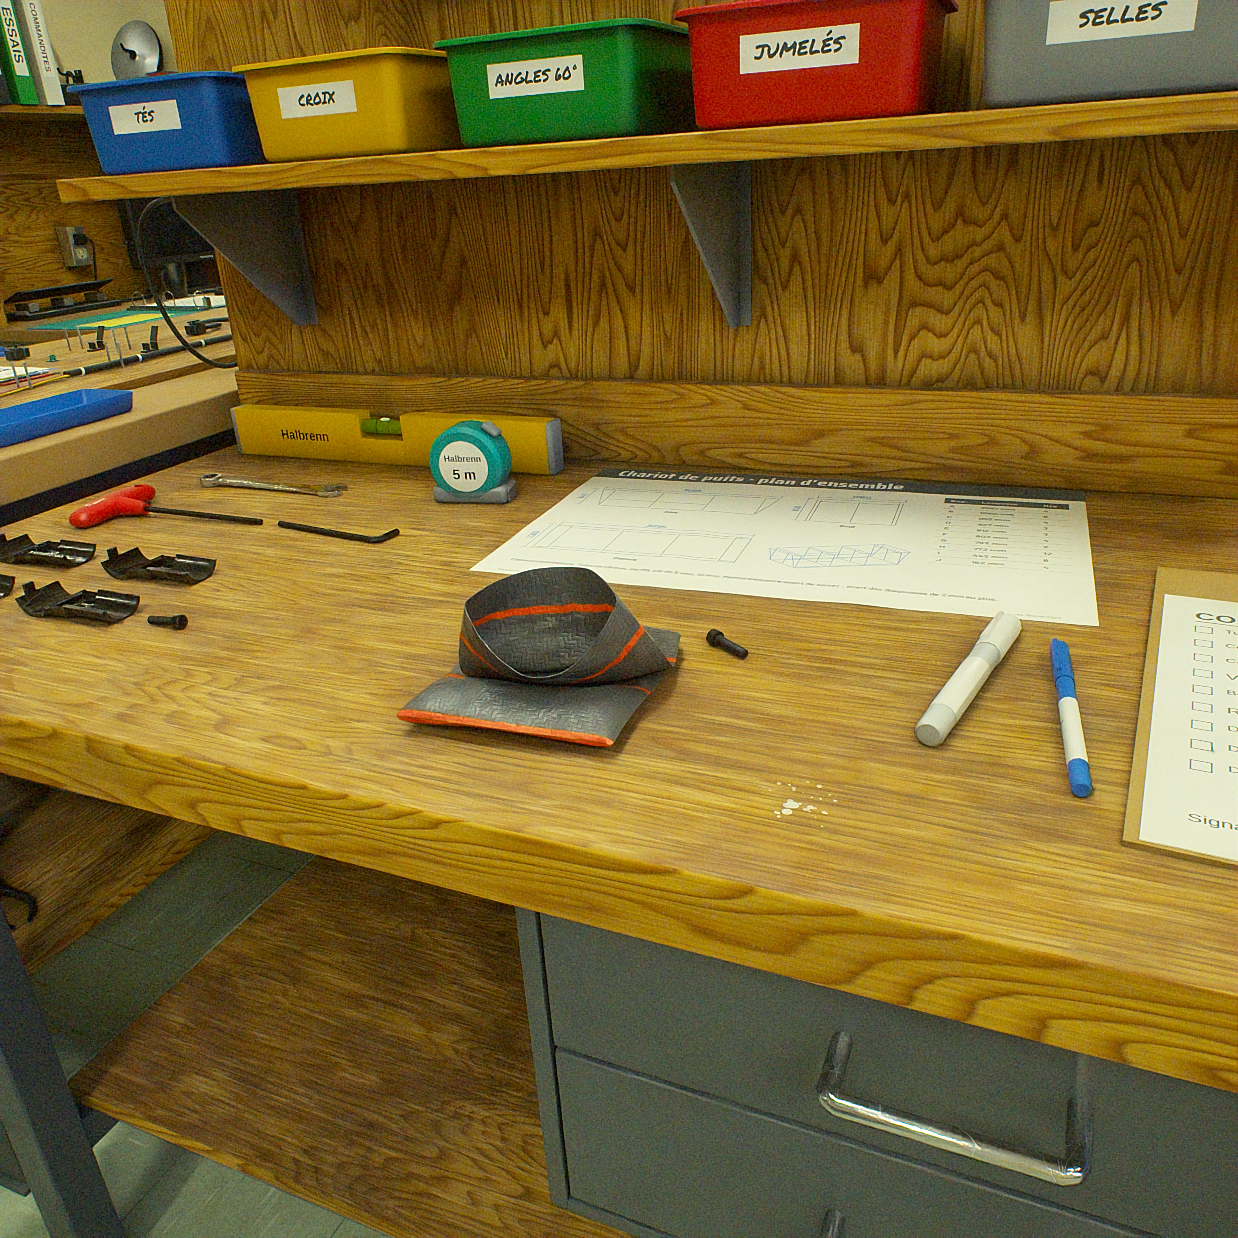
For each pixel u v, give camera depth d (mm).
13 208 2753
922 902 403
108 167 946
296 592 749
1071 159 792
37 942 1212
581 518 867
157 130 906
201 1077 1013
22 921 1249
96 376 1318
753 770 496
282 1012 1086
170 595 758
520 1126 940
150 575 783
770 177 887
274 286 1086
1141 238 794
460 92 782
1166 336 813
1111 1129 429
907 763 494
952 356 884
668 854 440
